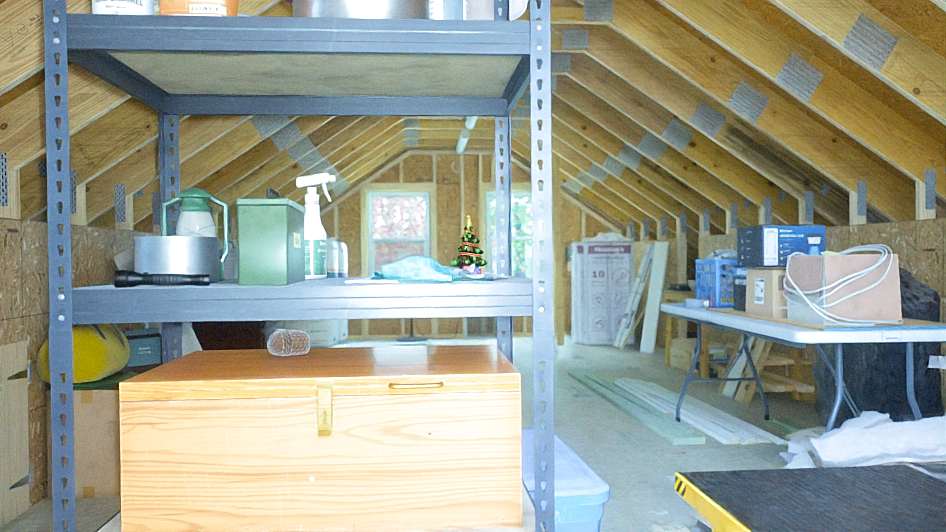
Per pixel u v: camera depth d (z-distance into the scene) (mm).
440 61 1593
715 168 5762
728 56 4466
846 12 3293
